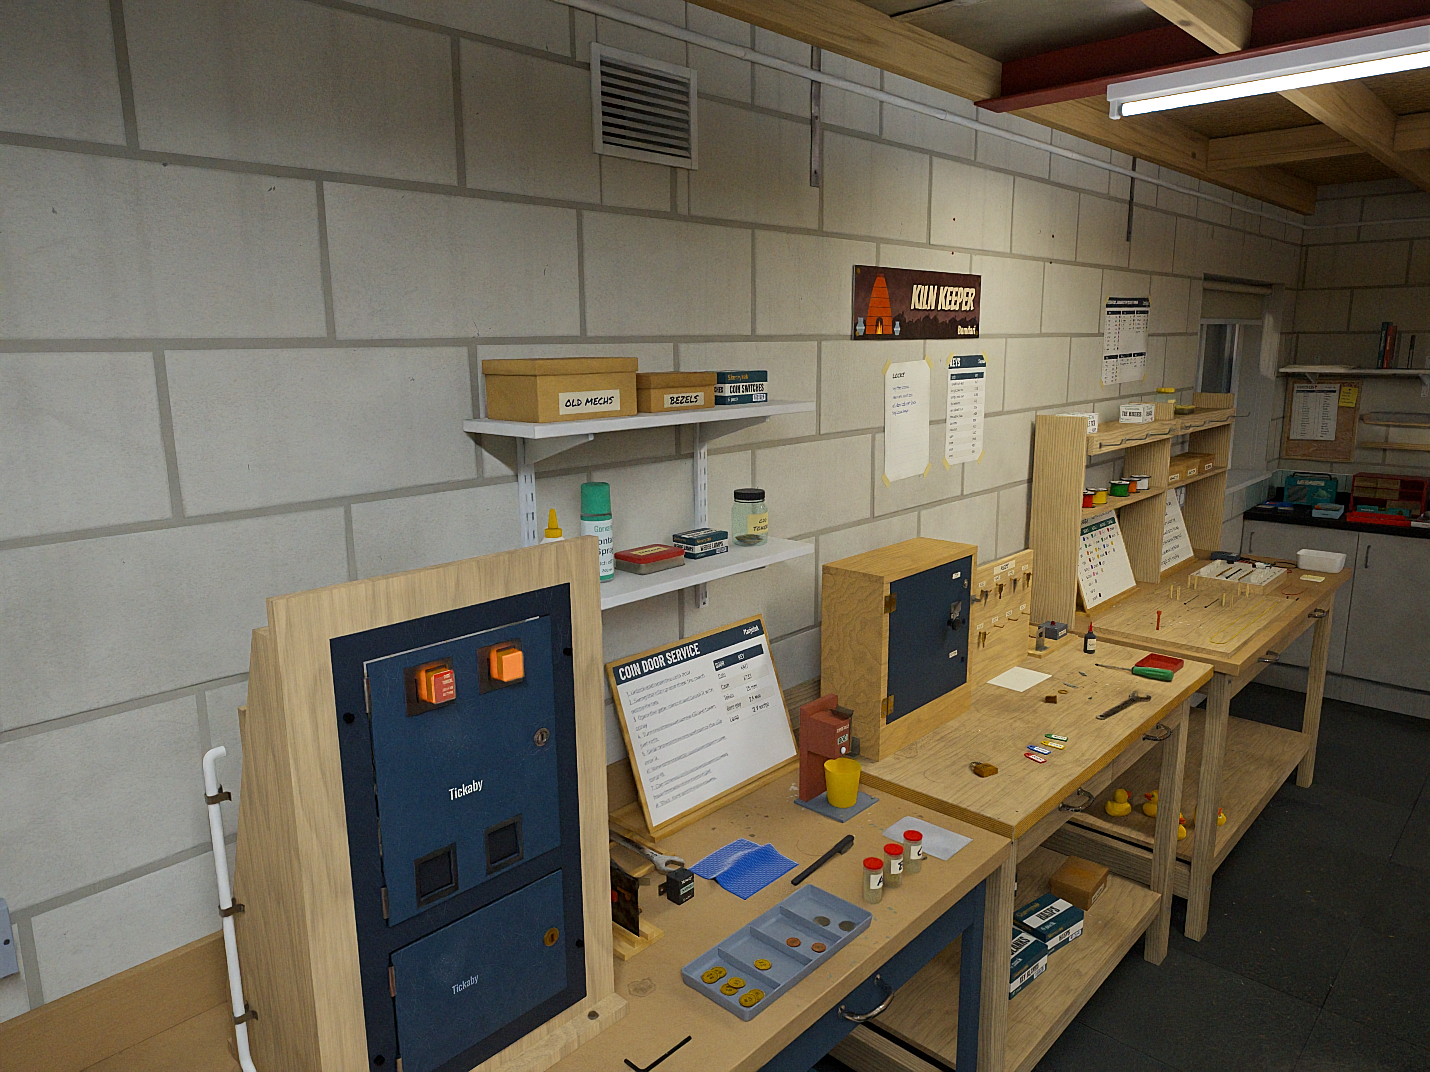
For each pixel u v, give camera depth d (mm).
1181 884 2889
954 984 2355
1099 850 3054
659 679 1830
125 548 1182
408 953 1055
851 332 2225
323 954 988
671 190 1764
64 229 1096
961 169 2482
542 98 1535
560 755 1184
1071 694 2432
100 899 1213
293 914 992
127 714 1209
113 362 1148
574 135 1590
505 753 1117
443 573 1033
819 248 2099
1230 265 4193
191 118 1175
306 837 958
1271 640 2880
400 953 1048
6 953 1109
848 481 2293
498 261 1516
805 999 1321
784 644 2189
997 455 2831
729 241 1890
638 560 1640
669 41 1712
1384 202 4750
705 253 1846
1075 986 2343
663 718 1816
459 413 1499
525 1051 1205
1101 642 2841
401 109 1368
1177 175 3600
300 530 1338
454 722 1060
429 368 1451
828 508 2248
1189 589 3352
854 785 1837
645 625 1858
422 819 1046
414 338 1429
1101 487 3450
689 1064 1205
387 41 1341
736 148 1870
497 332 1531
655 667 1830
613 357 1550
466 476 1522
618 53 1624
